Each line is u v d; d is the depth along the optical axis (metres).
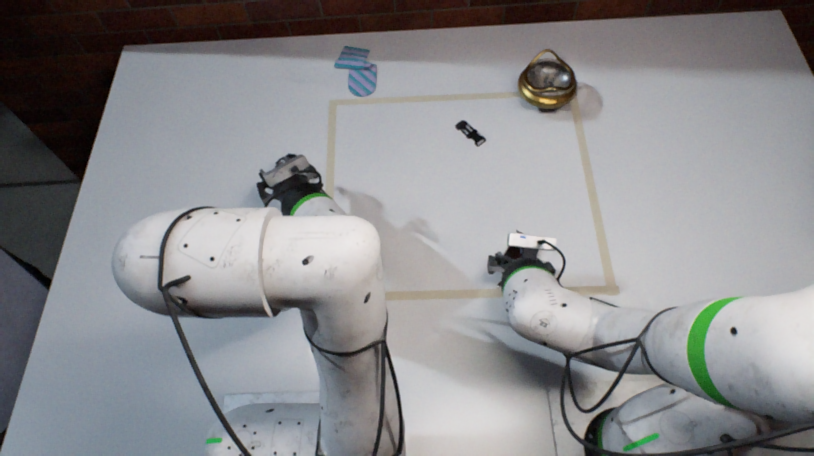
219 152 1.439
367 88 1.516
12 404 1.359
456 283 1.234
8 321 1.463
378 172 1.385
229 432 0.553
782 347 0.490
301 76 1.552
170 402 1.140
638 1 1.645
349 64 1.546
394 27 1.693
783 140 1.371
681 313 0.664
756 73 1.477
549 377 1.126
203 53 1.614
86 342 1.210
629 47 1.543
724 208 1.290
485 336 1.173
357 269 0.582
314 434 0.844
